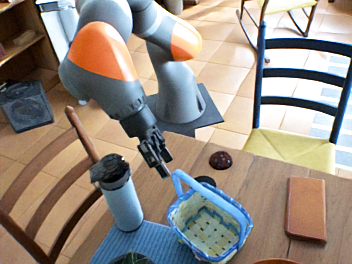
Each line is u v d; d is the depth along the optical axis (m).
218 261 0.739
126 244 0.908
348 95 1.344
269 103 1.545
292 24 3.332
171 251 0.876
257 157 1.081
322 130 2.171
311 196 0.922
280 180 1.001
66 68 0.698
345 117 2.233
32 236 1.004
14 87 2.530
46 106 2.516
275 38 1.372
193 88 1.479
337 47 1.291
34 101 2.596
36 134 2.548
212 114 1.542
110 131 2.457
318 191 0.931
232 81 2.730
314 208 0.893
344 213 0.892
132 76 0.708
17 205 2.044
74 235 1.832
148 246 0.895
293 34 3.178
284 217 0.907
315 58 2.820
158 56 1.366
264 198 0.961
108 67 0.671
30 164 0.992
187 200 0.872
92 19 0.790
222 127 2.328
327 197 0.936
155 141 0.750
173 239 0.901
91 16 0.789
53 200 1.082
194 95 1.495
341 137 2.103
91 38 0.658
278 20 3.438
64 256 1.743
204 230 0.904
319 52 2.882
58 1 2.121
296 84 2.589
